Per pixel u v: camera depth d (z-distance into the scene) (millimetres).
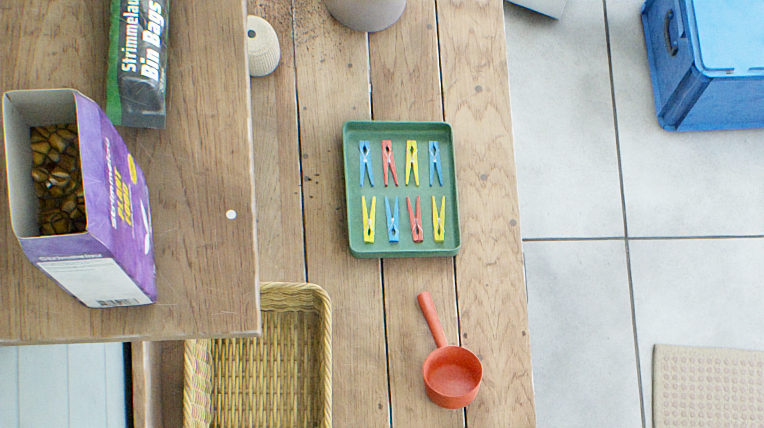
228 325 859
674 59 2410
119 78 819
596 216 2475
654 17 2518
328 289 1443
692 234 2526
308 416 1405
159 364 1358
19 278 827
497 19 1562
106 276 749
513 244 1516
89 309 836
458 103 1528
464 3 1553
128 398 1284
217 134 880
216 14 895
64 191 736
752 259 2554
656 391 2437
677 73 2400
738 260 2545
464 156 1518
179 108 876
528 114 2472
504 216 1519
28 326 823
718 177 2565
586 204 2473
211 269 863
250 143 888
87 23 869
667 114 2505
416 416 1446
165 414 1369
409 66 1519
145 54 827
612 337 2439
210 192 872
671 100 2448
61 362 1009
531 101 2479
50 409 965
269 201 1442
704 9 2263
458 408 1422
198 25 890
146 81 826
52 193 737
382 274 1615
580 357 2413
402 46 1521
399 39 1521
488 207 1515
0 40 850
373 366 1442
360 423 1426
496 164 1528
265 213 1438
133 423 1303
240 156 882
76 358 1062
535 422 1484
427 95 1518
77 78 860
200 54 887
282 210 1444
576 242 2453
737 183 2575
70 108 714
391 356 1450
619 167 2510
